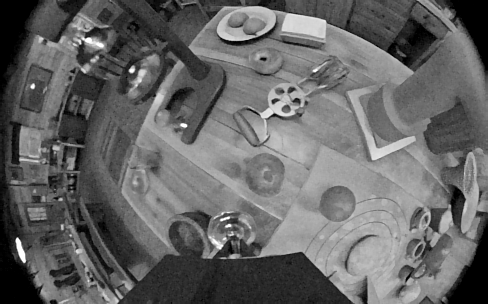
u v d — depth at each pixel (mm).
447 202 152
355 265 214
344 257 252
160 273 79
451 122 109
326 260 263
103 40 110
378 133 243
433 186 189
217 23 423
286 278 81
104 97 2231
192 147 384
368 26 789
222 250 155
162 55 222
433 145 187
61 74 1345
